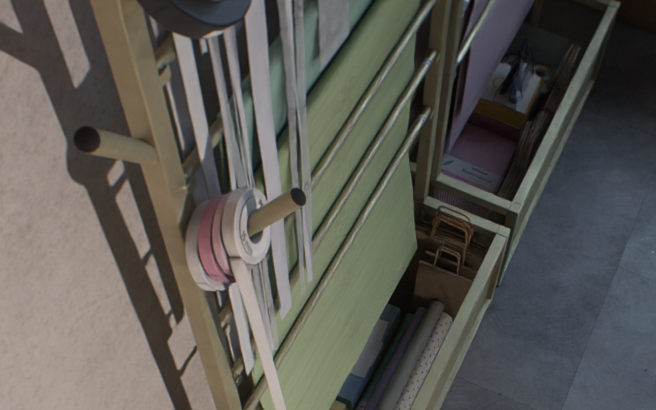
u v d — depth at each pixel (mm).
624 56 2647
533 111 2332
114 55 682
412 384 1909
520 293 2206
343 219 1461
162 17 590
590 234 2319
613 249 2305
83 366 1093
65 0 800
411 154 2079
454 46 1630
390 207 1688
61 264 960
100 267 1039
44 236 910
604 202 2375
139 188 1052
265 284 1168
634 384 2125
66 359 1048
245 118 916
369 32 1169
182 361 1382
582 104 2465
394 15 1250
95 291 1049
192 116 805
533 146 2092
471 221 1918
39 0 768
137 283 1141
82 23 835
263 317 1214
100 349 1117
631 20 2705
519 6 2093
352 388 1900
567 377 2111
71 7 811
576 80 2157
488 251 1887
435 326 1984
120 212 1033
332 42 1054
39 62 799
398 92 1476
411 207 1806
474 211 2134
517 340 2141
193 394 1482
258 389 1361
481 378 2081
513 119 2225
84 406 1136
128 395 1246
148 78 708
